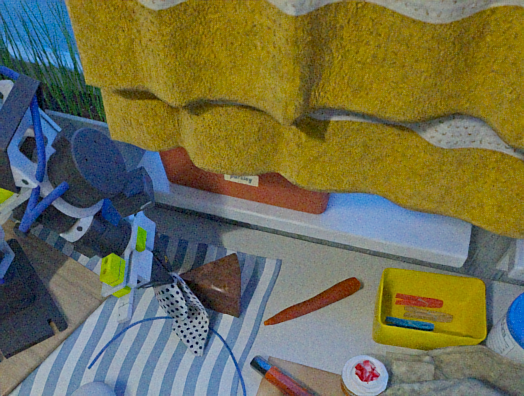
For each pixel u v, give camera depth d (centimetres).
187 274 71.3
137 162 72.7
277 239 82.8
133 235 57.0
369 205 69.5
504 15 23.4
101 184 45.4
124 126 36.2
